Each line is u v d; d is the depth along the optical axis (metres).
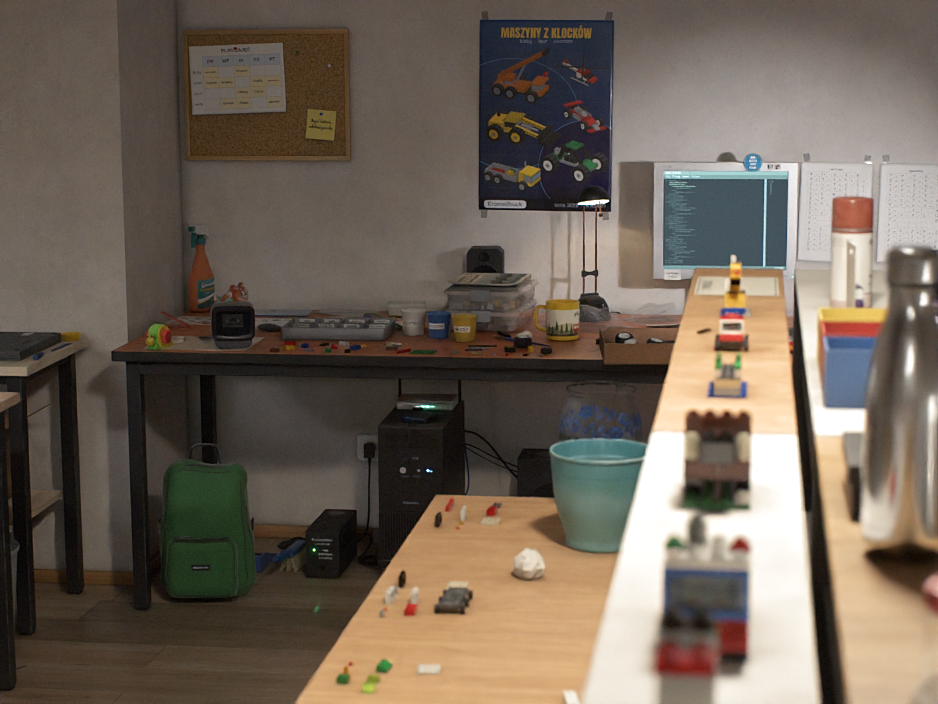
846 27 6.034
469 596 3.193
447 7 6.190
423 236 6.316
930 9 5.992
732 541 1.533
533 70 6.182
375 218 6.328
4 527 4.986
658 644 1.073
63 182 5.827
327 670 2.856
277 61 6.278
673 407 2.427
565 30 6.151
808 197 6.120
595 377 5.454
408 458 5.868
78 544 5.875
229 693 5.031
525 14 6.161
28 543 5.468
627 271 6.244
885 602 1.619
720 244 5.993
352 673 2.842
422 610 3.141
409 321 5.821
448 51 6.212
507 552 3.477
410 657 2.911
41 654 5.347
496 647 2.955
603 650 1.502
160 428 6.215
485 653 2.928
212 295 6.355
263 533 6.532
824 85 6.071
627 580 1.687
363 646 2.964
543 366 5.434
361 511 6.488
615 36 6.134
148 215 6.055
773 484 2.027
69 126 5.797
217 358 5.558
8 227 5.872
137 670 5.212
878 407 1.722
